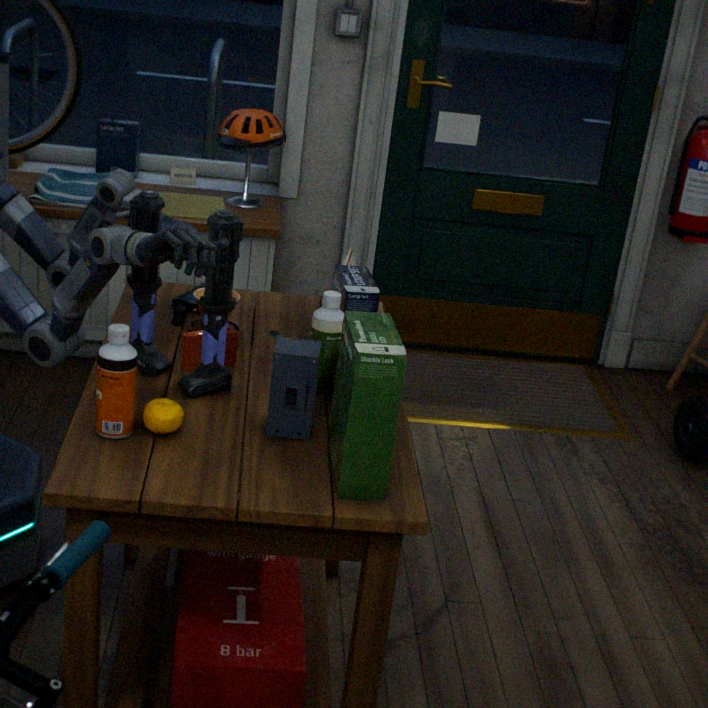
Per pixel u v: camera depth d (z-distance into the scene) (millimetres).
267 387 2183
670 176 4162
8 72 3748
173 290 2616
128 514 1814
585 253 4280
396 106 4022
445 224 4213
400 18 3904
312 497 1815
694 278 4323
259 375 2230
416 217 4198
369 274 2285
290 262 4233
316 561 2582
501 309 4339
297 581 2293
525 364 4346
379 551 1849
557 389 4156
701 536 3287
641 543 3211
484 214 4191
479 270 4283
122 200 2450
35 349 2204
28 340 2205
